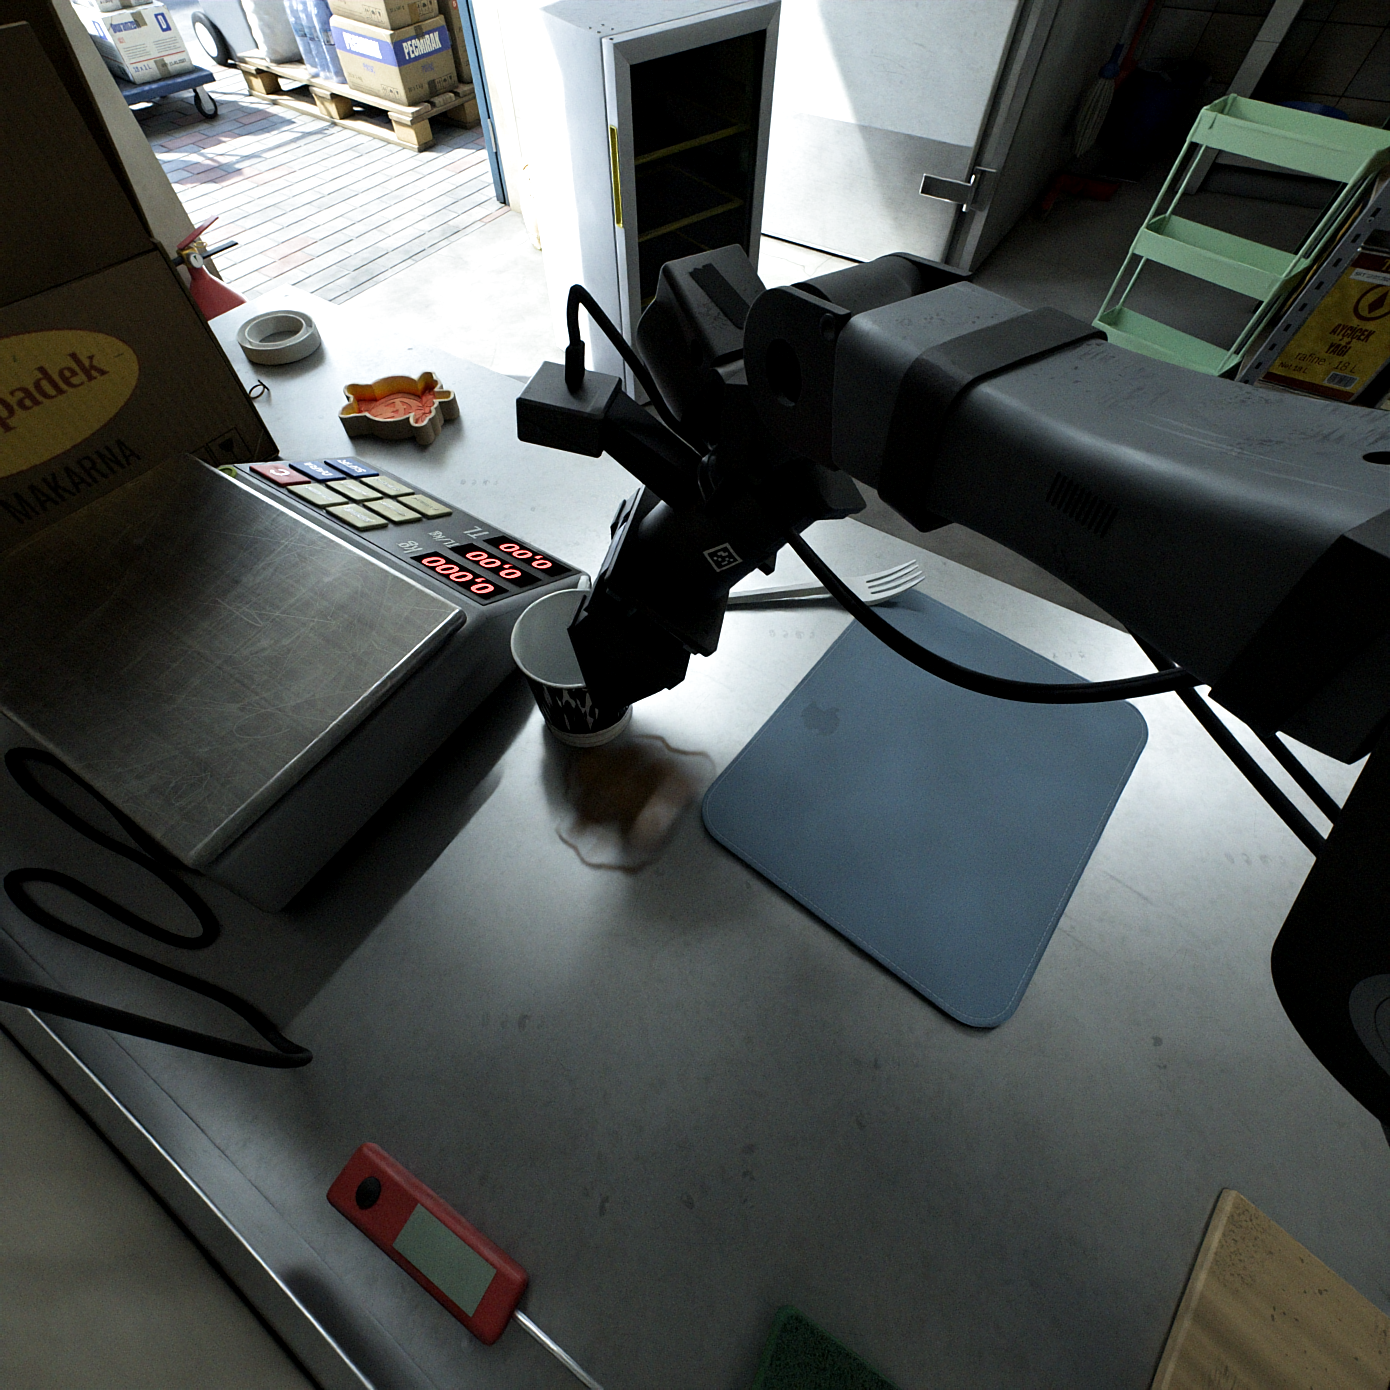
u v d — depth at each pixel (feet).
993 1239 1.179
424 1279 1.106
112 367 1.861
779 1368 1.016
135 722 1.322
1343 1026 0.511
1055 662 1.838
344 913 1.482
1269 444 0.504
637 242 5.900
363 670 1.390
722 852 1.559
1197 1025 1.363
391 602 1.492
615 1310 1.128
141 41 10.567
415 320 8.153
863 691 1.785
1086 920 1.474
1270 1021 1.370
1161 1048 1.340
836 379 0.764
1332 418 0.519
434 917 1.477
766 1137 1.256
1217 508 0.475
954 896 1.486
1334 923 0.484
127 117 5.525
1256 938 1.456
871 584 1.980
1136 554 0.532
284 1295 1.018
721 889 1.512
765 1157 1.239
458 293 8.509
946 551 5.998
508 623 1.661
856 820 1.585
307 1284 1.065
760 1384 1.031
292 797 1.320
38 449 1.812
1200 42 10.254
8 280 1.638
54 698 1.353
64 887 1.518
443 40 10.678
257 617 1.468
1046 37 6.832
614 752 1.701
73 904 1.497
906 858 1.534
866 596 1.949
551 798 1.634
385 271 8.832
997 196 8.044
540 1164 1.234
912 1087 1.300
